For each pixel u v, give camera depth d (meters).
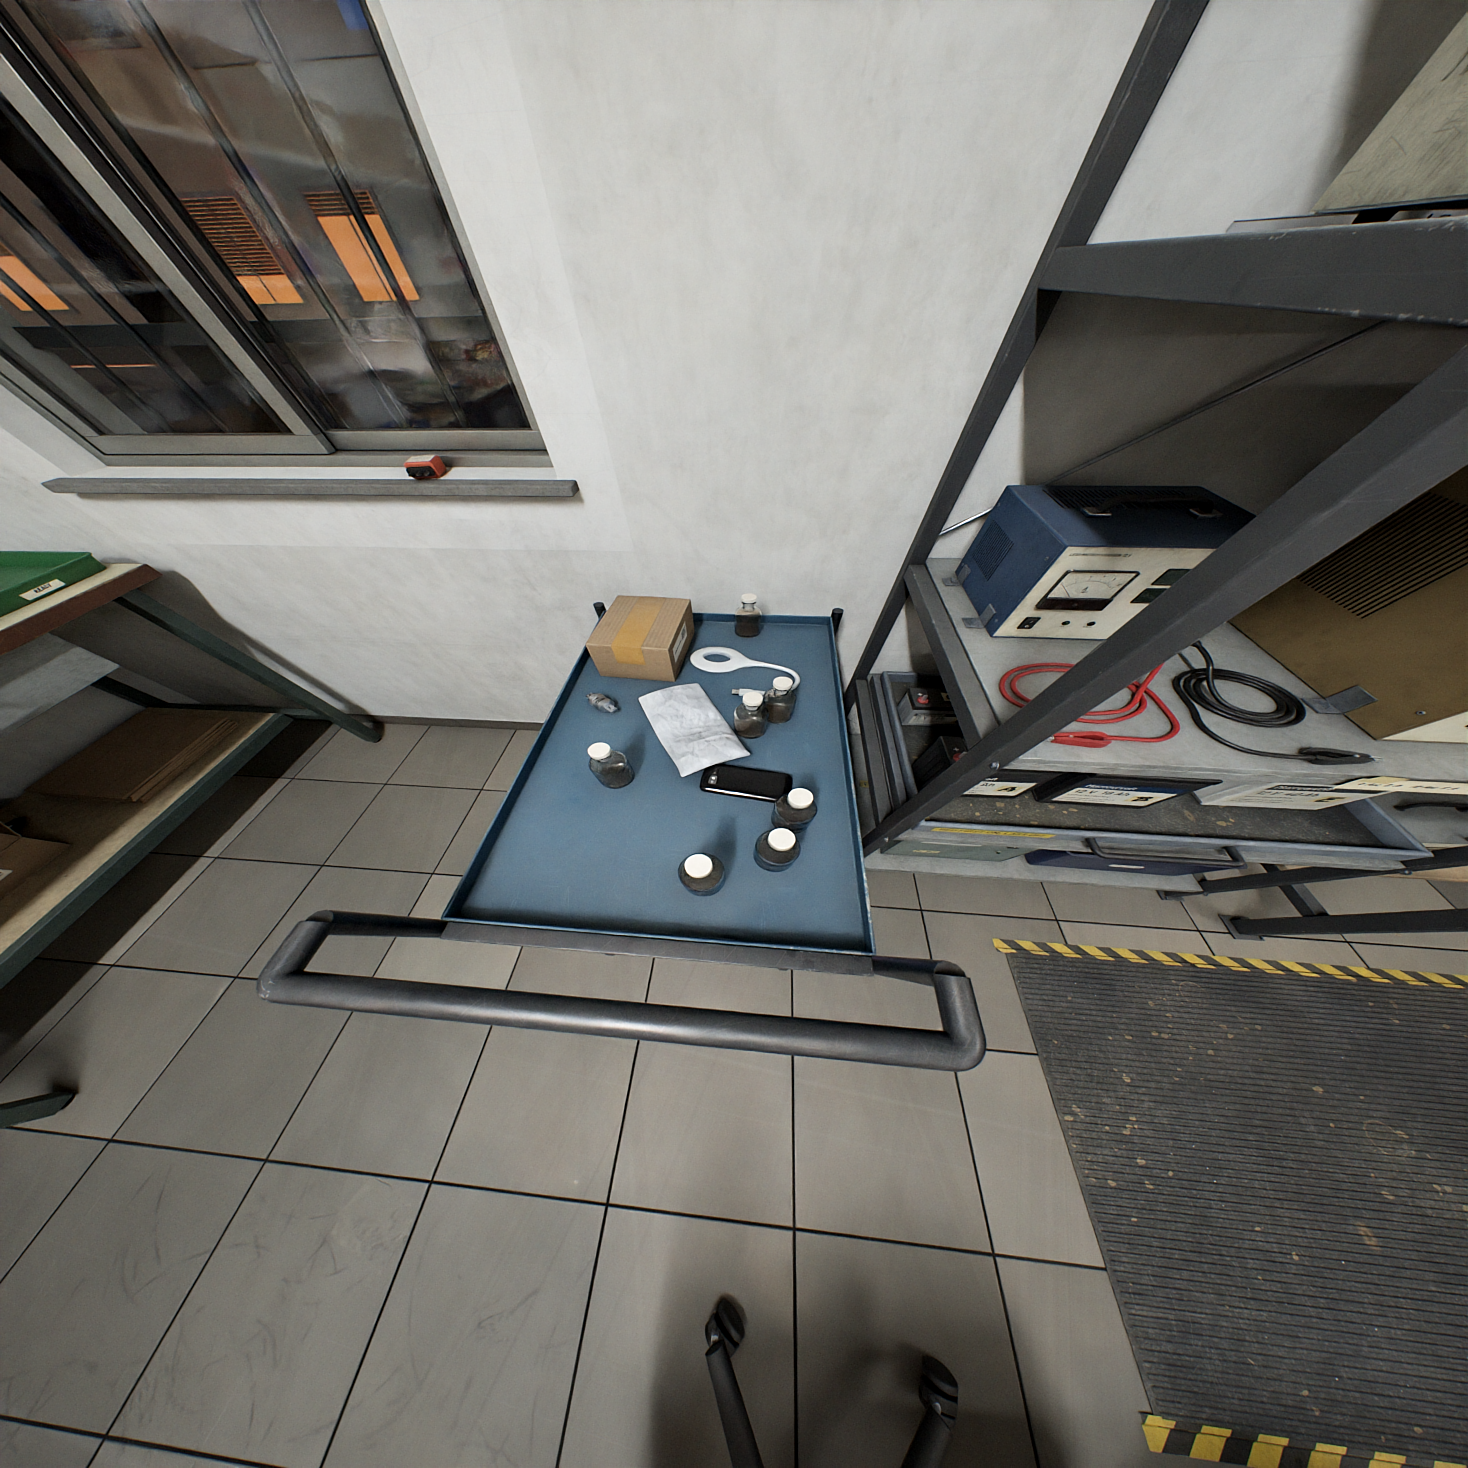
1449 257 0.167
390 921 0.384
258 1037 0.957
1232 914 1.091
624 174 0.413
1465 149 0.212
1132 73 0.331
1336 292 0.200
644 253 0.460
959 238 0.434
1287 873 0.876
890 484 0.664
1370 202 0.247
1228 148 0.375
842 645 1.020
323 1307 0.704
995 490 0.661
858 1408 0.631
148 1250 0.749
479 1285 0.716
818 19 0.337
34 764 1.227
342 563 0.901
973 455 0.585
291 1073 0.912
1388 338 0.476
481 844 0.505
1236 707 0.488
